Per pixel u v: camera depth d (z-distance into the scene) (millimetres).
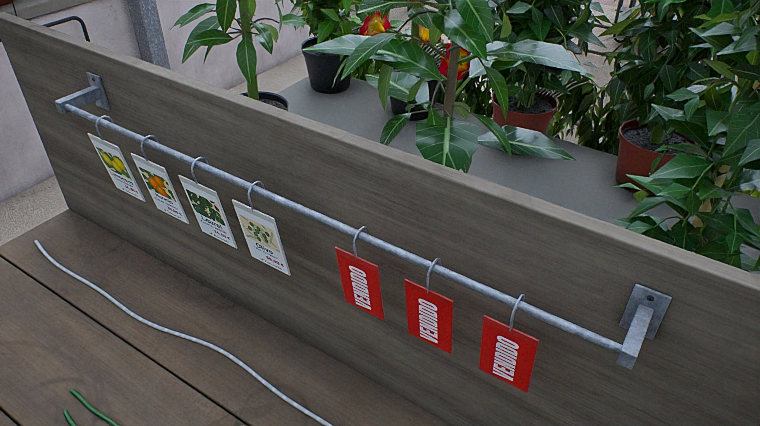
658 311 459
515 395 616
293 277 744
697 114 590
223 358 791
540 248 497
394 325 674
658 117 994
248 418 718
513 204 489
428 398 713
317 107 1393
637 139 1105
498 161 1209
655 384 503
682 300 446
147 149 786
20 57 856
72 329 828
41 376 763
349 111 1379
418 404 733
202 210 680
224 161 697
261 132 629
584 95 1295
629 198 1110
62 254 956
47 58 812
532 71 1110
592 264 475
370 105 1406
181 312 858
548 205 484
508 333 487
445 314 524
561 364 554
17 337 815
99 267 933
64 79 815
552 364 561
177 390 749
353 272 571
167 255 922
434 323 546
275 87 3302
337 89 1448
